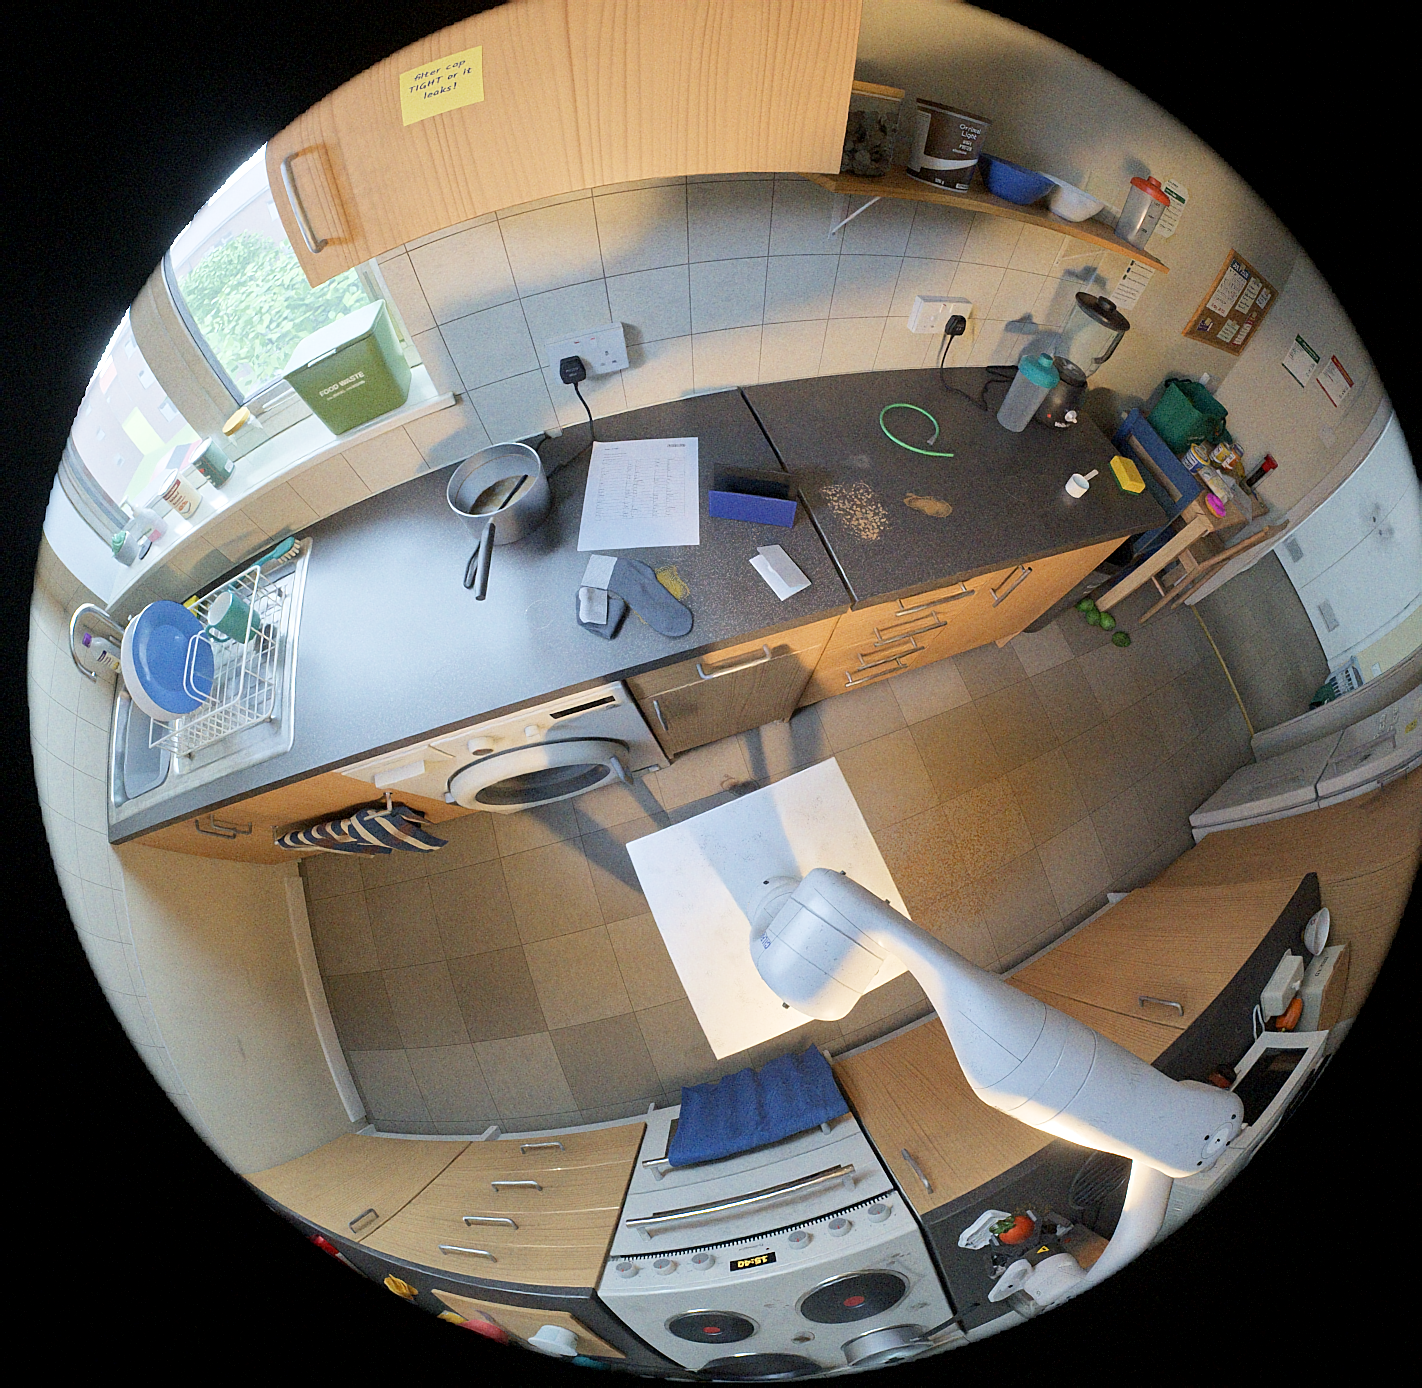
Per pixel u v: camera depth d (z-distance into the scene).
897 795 1.546
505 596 0.753
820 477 0.868
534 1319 0.242
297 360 0.530
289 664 0.691
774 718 1.436
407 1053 1.133
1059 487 0.906
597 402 0.887
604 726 0.964
